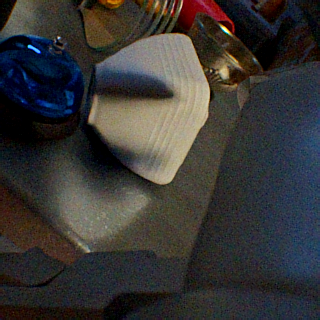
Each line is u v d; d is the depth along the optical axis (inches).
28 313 3.10
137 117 9.86
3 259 4.38
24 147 9.51
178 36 11.33
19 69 9.01
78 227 8.93
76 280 3.28
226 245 2.05
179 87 9.43
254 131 2.71
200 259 2.12
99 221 9.49
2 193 8.70
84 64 14.34
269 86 3.52
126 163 11.06
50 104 9.49
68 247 8.76
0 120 9.26
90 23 16.83
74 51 14.51
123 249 9.39
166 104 9.47
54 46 9.52
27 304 3.11
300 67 5.36
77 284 3.21
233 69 17.37
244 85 6.80
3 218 9.07
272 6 68.88
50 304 3.01
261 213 2.09
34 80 9.09
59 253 8.95
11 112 9.28
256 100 3.25
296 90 3.03
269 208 2.08
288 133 2.46
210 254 2.08
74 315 2.87
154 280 2.93
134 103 9.66
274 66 63.66
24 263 3.95
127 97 9.70
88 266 3.49
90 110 10.39
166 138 10.17
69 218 8.93
